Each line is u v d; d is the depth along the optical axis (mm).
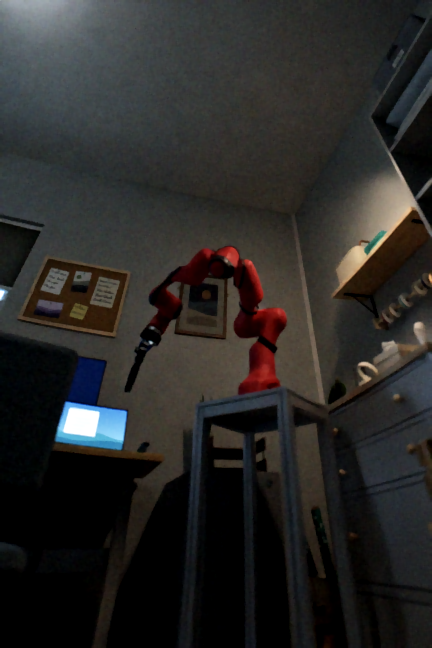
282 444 945
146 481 1472
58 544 1193
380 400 1087
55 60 2438
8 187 2624
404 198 1954
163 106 2681
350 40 2441
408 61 1629
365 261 1767
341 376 1988
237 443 1733
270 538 1054
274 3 2281
